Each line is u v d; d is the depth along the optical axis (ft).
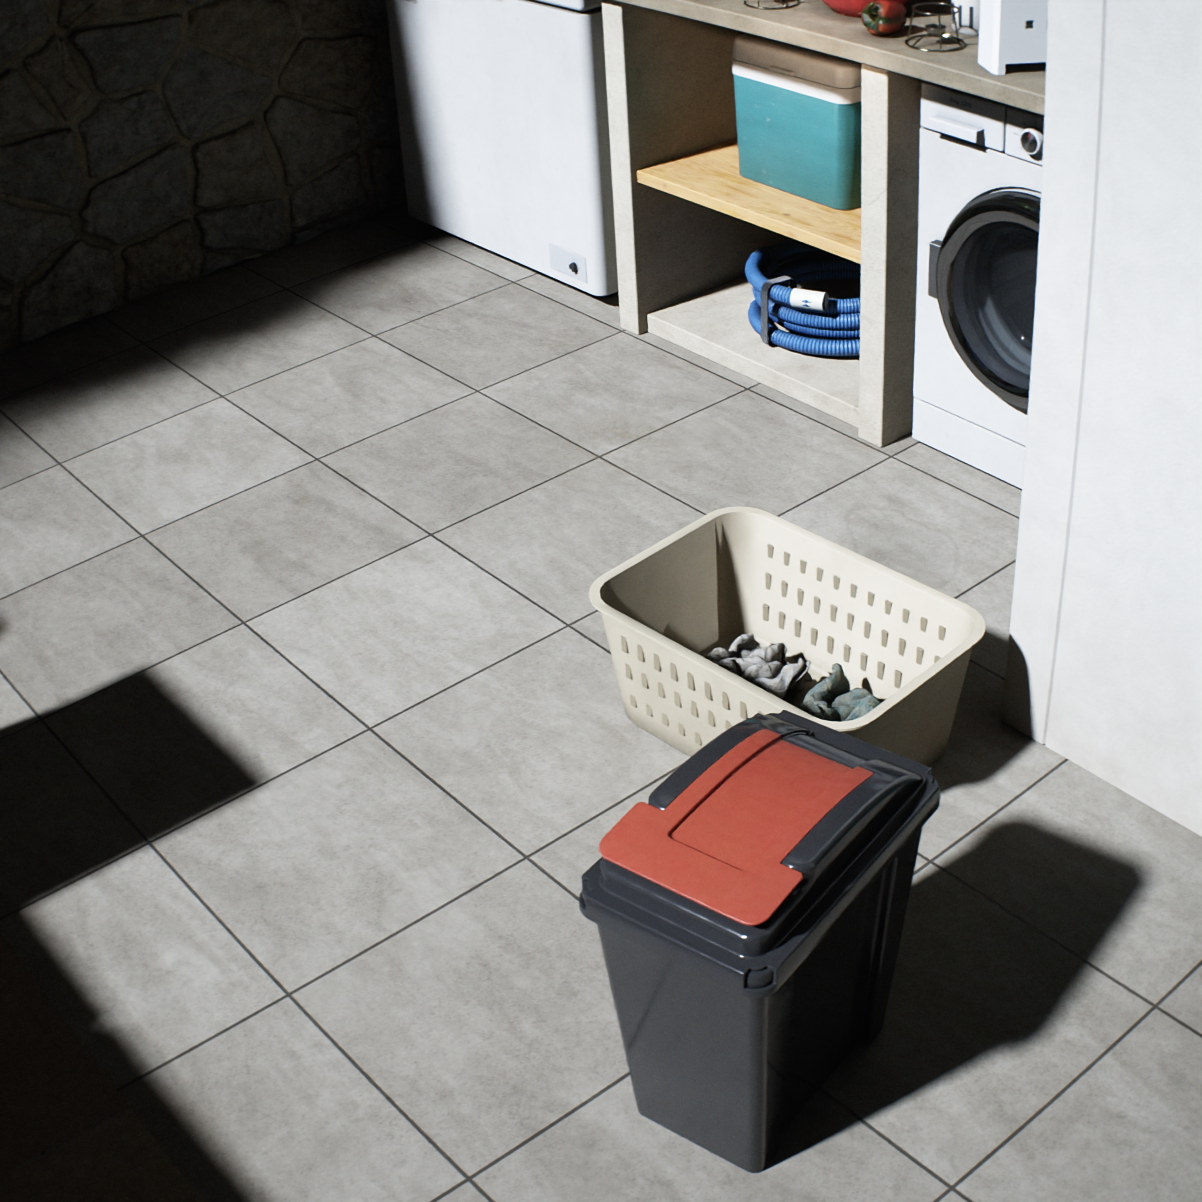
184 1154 7.238
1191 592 8.018
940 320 11.466
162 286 15.301
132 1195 7.034
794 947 6.192
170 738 9.815
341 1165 7.178
